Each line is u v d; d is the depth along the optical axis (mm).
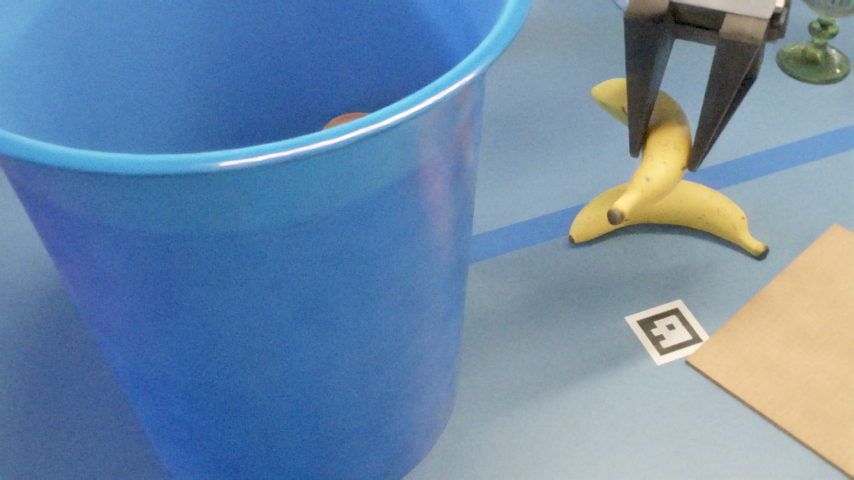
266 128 690
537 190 842
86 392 695
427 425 622
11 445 664
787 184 840
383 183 426
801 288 746
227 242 416
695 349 710
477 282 765
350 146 390
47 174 397
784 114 912
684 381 690
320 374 505
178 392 518
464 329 730
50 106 558
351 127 372
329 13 625
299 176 391
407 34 603
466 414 674
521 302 748
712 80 580
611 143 887
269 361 486
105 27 583
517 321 734
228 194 389
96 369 710
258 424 531
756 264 772
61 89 566
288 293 449
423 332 539
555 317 736
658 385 688
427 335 546
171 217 402
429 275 507
